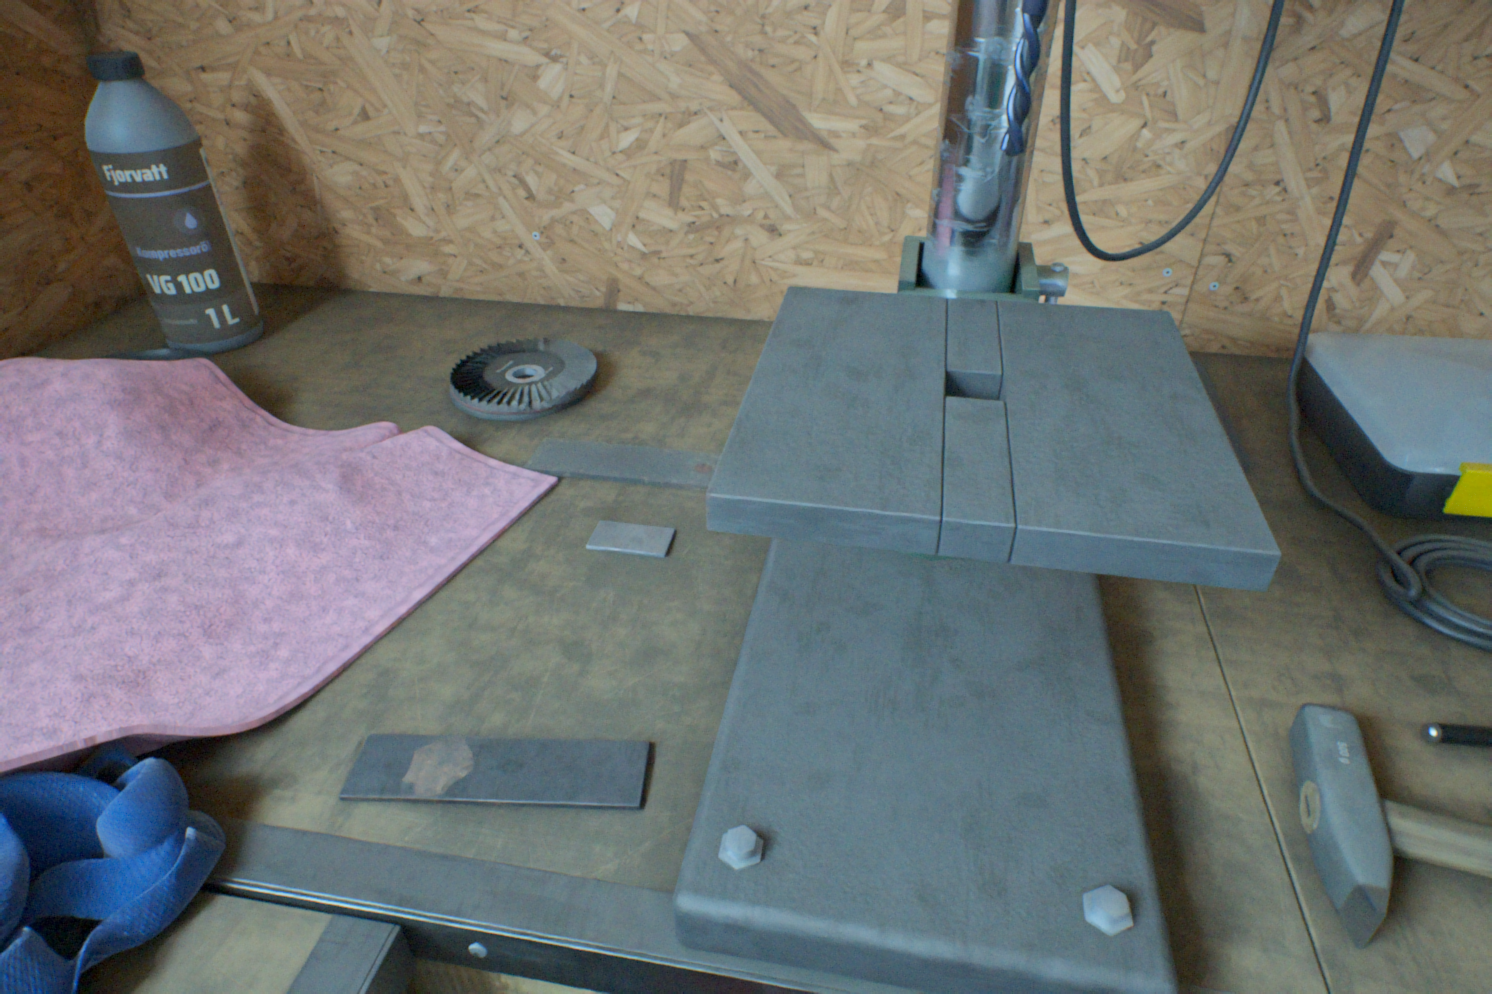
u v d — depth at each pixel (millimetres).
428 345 885
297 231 976
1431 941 397
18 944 361
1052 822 404
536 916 405
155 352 799
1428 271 794
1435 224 772
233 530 585
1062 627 506
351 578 588
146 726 445
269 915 408
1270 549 265
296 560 583
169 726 452
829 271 891
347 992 379
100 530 592
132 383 663
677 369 841
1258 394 797
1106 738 443
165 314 842
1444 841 413
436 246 955
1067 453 308
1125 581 592
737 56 798
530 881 419
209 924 405
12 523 615
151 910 394
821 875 384
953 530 280
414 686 520
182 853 407
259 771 472
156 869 406
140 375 671
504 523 640
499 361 822
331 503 613
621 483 688
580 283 948
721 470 300
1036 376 353
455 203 924
